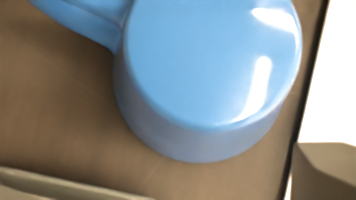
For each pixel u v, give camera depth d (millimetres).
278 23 285
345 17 388
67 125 390
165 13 285
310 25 396
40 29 395
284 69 283
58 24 396
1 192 155
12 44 395
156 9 285
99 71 393
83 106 391
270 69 283
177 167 388
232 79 283
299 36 286
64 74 393
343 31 388
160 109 283
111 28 368
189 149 337
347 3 389
